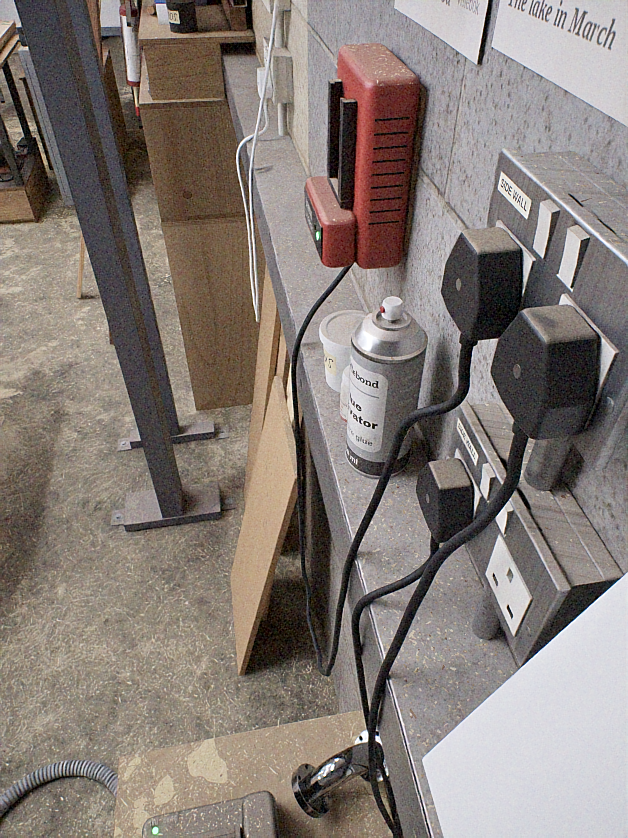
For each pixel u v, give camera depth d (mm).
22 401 2689
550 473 345
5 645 1870
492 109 398
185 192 2006
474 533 338
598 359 248
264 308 1704
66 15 1222
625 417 242
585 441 265
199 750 966
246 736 981
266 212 1040
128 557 2097
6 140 3618
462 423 406
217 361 2489
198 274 2212
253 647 1861
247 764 951
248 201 2063
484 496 383
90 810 1555
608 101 282
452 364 519
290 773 942
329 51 847
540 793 314
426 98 509
